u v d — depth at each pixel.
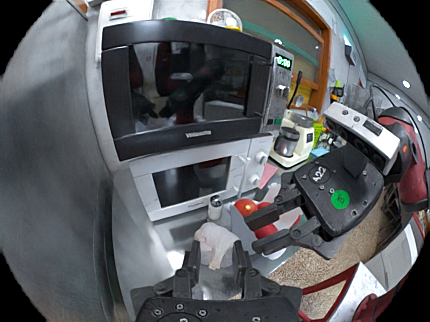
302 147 0.742
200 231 0.156
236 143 0.400
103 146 0.586
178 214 0.487
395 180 0.056
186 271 0.094
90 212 0.332
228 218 0.486
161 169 0.340
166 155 0.325
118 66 0.159
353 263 0.723
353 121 0.078
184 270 0.095
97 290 0.168
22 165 0.076
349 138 0.088
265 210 0.144
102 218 0.411
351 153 0.095
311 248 0.100
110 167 0.662
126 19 0.272
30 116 0.092
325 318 0.124
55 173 0.190
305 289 0.456
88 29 0.227
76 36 0.170
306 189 0.129
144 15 0.295
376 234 0.873
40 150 0.137
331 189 0.107
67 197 0.225
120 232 0.391
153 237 0.400
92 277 0.185
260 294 0.067
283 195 0.147
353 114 0.079
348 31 0.709
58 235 0.141
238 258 0.107
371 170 0.084
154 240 0.392
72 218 0.220
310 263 0.906
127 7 0.231
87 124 0.421
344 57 1.006
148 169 0.323
